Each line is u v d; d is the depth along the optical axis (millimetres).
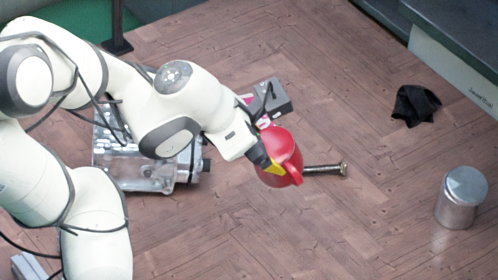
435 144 2600
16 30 1740
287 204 2460
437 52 2989
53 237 2382
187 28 2880
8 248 2358
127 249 1825
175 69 1929
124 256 1809
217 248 2369
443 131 2631
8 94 1621
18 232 2389
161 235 2391
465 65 2918
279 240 2388
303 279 2315
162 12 4167
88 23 4337
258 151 2054
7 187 1701
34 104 1647
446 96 2717
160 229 2403
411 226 2422
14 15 4338
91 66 1802
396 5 3529
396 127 2637
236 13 2927
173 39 2848
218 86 1964
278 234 2399
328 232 2406
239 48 2828
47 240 2375
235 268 2332
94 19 4355
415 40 3044
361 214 2444
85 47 1807
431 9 2959
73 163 2535
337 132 2622
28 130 1797
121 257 1802
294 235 2398
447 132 2629
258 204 2459
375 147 2589
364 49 2835
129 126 2000
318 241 2388
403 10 2991
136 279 2307
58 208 1757
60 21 4342
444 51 2965
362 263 2348
